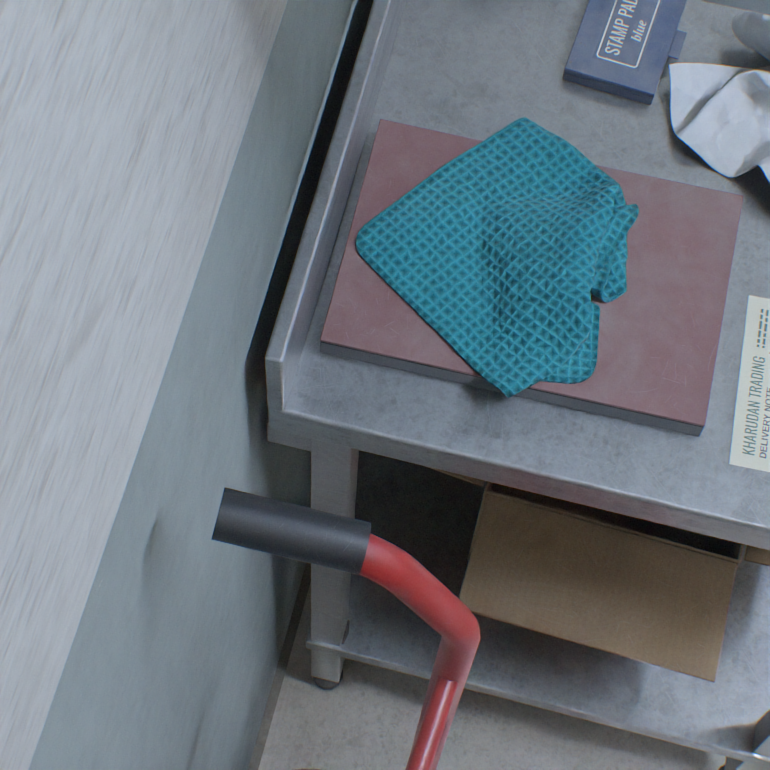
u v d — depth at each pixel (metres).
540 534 1.780
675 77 1.455
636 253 1.378
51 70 0.646
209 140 0.961
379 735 2.116
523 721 2.131
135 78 0.770
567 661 1.958
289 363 1.291
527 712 2.135
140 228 0.846
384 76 1.465
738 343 1.373
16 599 0.782
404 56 1.475
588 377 1.329
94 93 0.710
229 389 1.240
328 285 1.379
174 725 1.376
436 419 1.334
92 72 0.700
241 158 1.071
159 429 1.017
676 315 1.356
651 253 1.379
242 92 1.024
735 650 1.972
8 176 0.625
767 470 1.327
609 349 1.341
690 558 1.778
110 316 0.828
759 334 1.376
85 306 0.777
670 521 1.337
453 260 1.365
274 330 1.261
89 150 0.722
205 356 1.110
